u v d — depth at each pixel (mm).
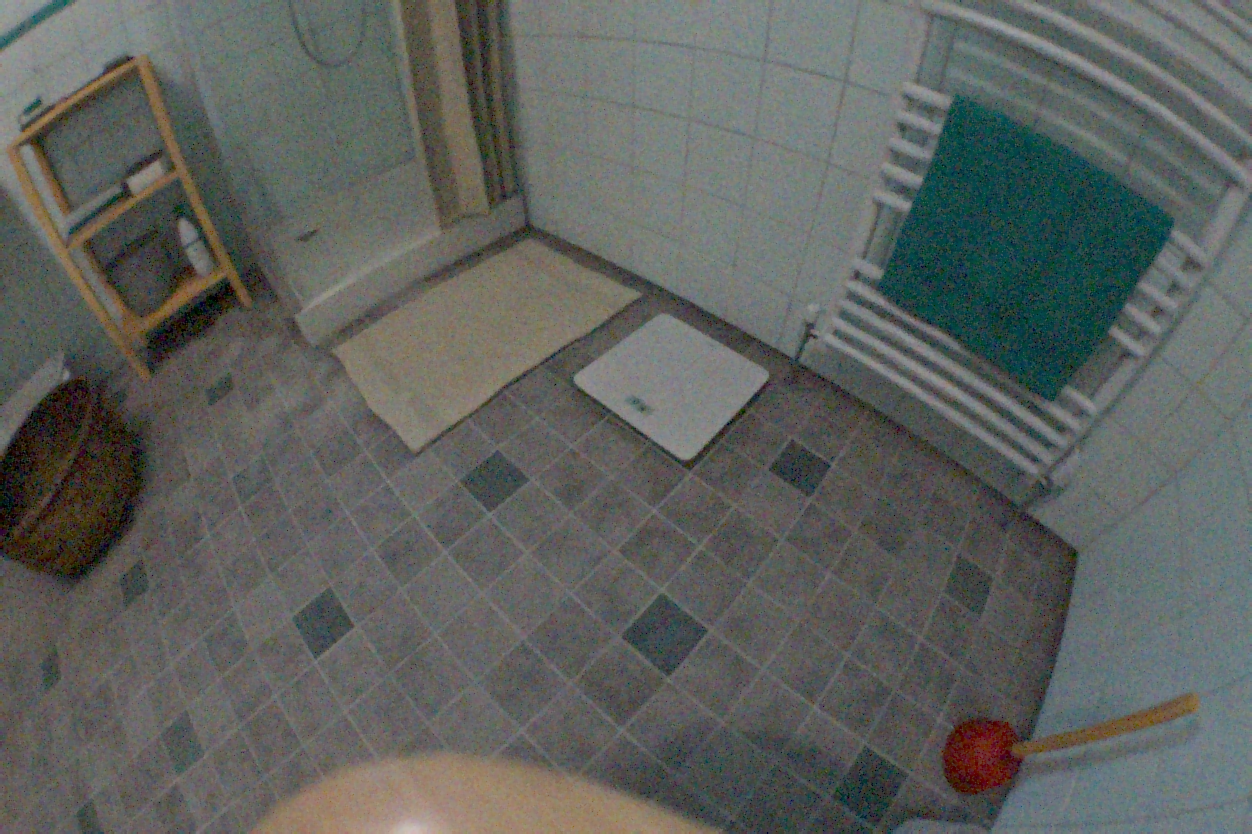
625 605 685
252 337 1113
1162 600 359
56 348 828
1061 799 316
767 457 856
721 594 693
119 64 503
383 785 179
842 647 627
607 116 947
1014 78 390
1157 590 381
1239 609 198
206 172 1049
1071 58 270
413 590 689
